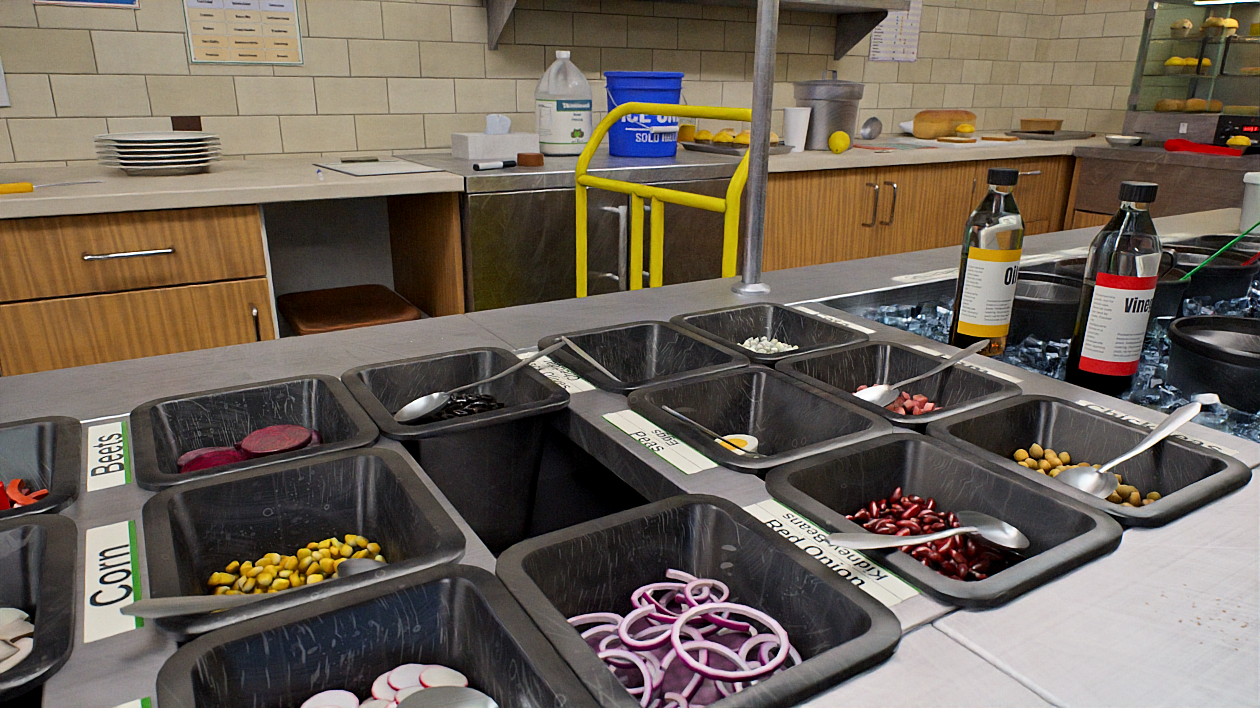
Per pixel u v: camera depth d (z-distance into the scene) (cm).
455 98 248.6
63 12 194.6
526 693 37.5
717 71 294.3
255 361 78.5
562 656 38.1
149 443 59.4
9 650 44.5
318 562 57.6
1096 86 370.2
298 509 56.3
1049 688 37.2
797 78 314.0
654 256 165.0
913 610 42.6
